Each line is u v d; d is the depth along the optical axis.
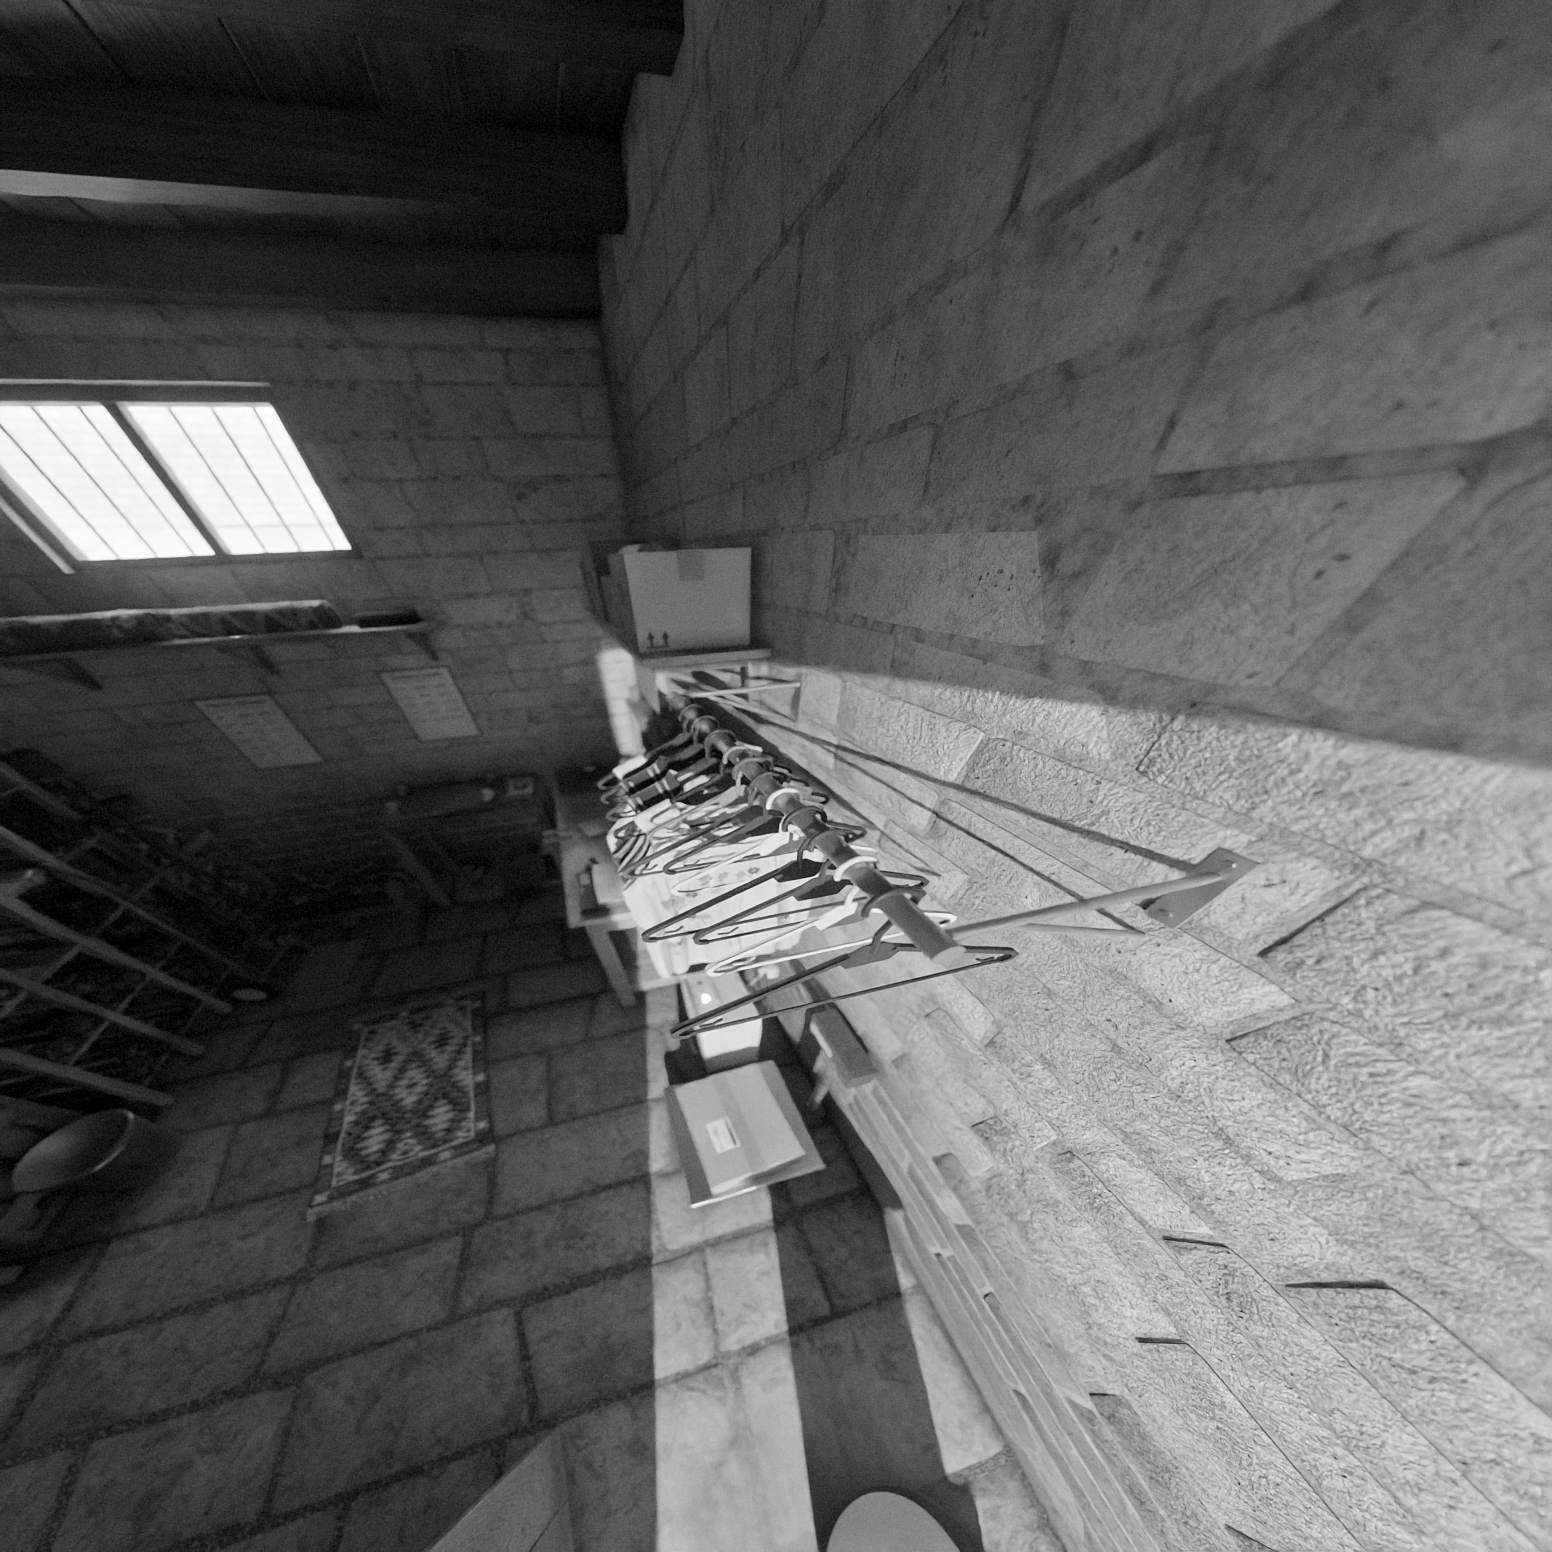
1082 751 0.451
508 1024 2.093
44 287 1.224
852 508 0.656
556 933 2.588
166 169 0.916
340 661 2.086
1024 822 0.537
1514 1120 0.274
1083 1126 0.583
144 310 1.325
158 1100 1.801
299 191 0.966
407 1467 1.078
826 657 0.832
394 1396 1.169
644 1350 1.218
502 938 2.571
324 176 0.960
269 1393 1.184
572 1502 1.028
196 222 1.189
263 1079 1.917
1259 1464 0.490
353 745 2.377
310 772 2.425
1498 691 0.240
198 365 1.416
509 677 2.315
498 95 0.903
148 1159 1.586
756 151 0.631
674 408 1.159
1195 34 0.269
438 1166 1.607
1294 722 0.312
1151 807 0.407
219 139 0.907
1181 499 0.331
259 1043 2.069
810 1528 0.989
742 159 0.665
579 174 1.029
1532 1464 0.305
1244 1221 0.435
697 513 1.218
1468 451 0.230
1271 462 0.288
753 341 0.761
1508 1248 0.291
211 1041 2.083
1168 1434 0.599
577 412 1.685
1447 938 0.277
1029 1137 0.689
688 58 0.711
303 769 2.405
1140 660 0.383
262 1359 1.238
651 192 0.948
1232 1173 0.432
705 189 0.768
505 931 2.620
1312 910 0.330
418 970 2.394
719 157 0.712
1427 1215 0.320
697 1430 1.104
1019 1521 0.986
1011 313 0.399
